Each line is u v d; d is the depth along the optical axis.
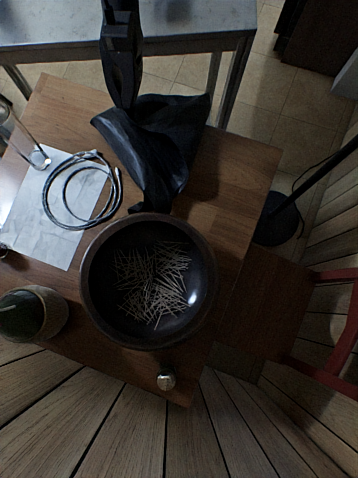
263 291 0.851
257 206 0.594
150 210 0.564
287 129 1.382
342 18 1.144
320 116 1.380
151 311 0.547
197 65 1.448
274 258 0.861
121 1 0.388
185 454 0.430
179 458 0.413
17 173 0.633
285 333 0.834
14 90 1.490
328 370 0.637
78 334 0.584
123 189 0.615
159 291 0.566
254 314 0.845
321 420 0.748
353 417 0.647
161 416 0.537
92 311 0.456
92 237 0.607
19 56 0.666
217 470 0.420
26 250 0.611
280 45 1.362
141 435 0.437
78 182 0.622
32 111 0.649
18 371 0.494
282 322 0.838
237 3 0.614
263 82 1.417
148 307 0.560
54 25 0.633
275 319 0.840
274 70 1.421
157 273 0.571
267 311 0.844
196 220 0.598
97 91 0.646
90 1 0.635
